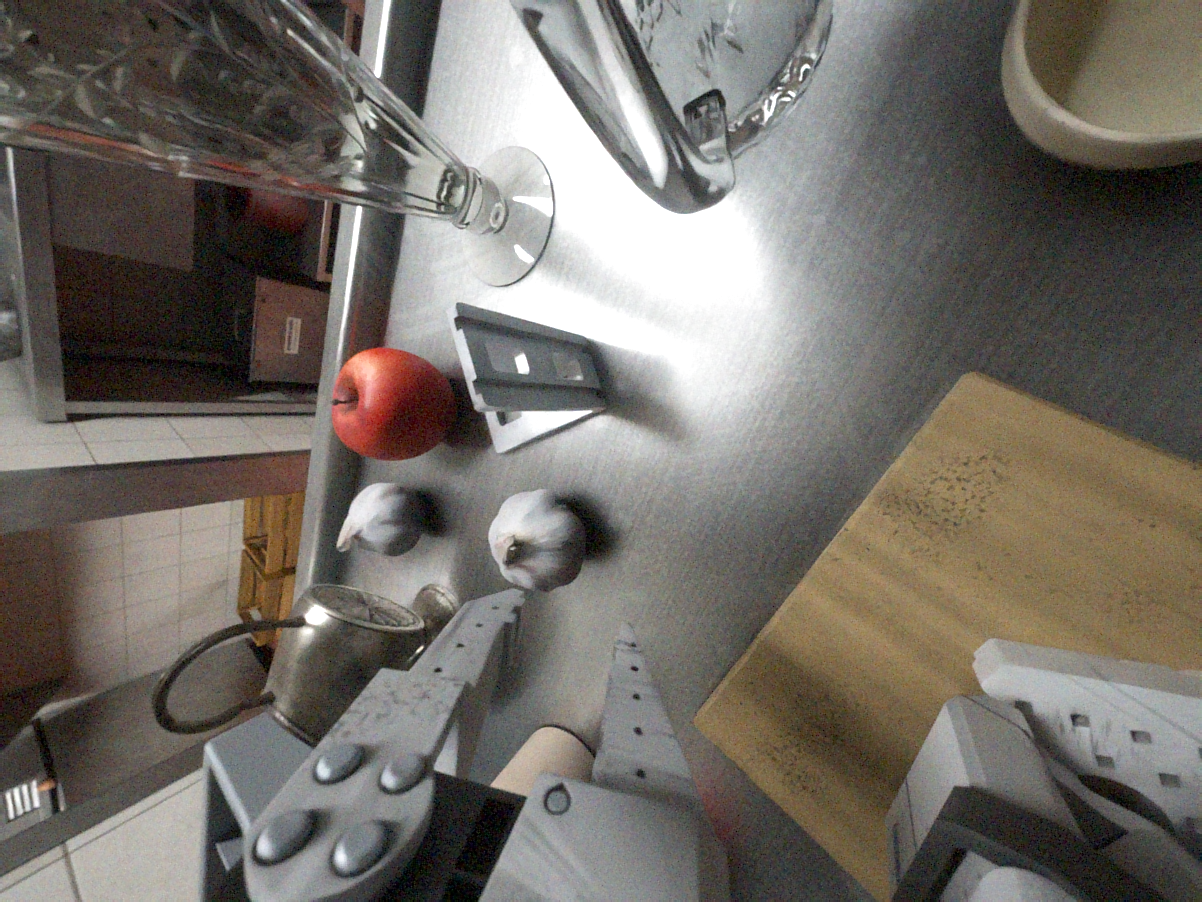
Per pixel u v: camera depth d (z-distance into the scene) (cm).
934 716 13.8
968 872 7.4
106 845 55.4
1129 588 11.2
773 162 15.5
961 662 13.2
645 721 9.1
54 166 104.9
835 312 15.0
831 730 15.5
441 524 28.1
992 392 12.2
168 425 142.6
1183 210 10.7
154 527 209.5
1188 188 10.7
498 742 27.4
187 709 229.7
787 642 16.0
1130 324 11.4
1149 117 10.3
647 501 19.7
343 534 25.3
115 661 222.4
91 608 204.0
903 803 10.9
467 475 26.2
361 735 6.8
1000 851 6.6
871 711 14.7
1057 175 11.8
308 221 161.3
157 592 223.4
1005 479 12.2
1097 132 9.1
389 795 5.9
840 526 15.6
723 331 17.1
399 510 25.9
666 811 6.6
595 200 19.5
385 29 22.6
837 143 14.4
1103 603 11.4
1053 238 12.0
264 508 243.7
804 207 15.1
